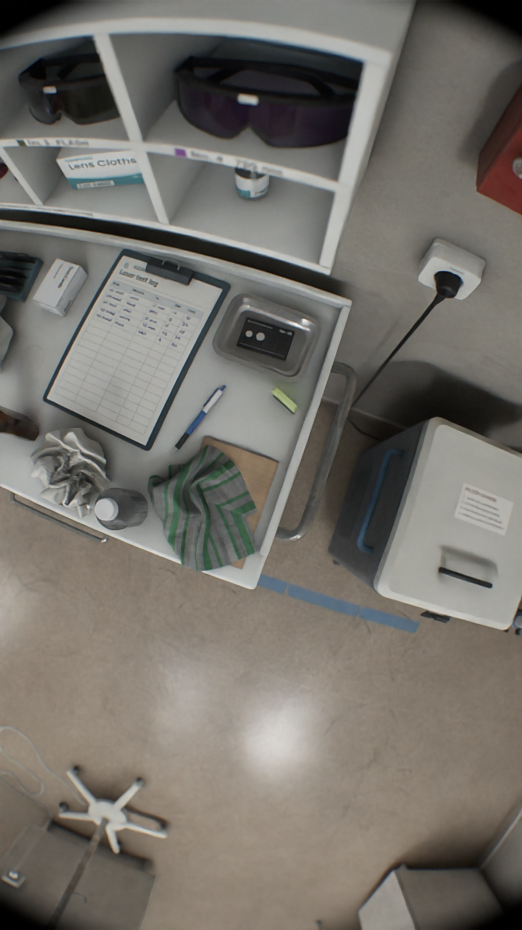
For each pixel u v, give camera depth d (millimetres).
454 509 829
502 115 277
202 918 1467
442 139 352
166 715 1564
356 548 1101
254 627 1590
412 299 724
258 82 283
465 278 541
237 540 713
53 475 697
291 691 1572
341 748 1553
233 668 1579
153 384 732
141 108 248
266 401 734
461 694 1565
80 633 1587
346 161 248
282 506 701
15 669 1573
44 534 1613
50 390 732
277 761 1550
